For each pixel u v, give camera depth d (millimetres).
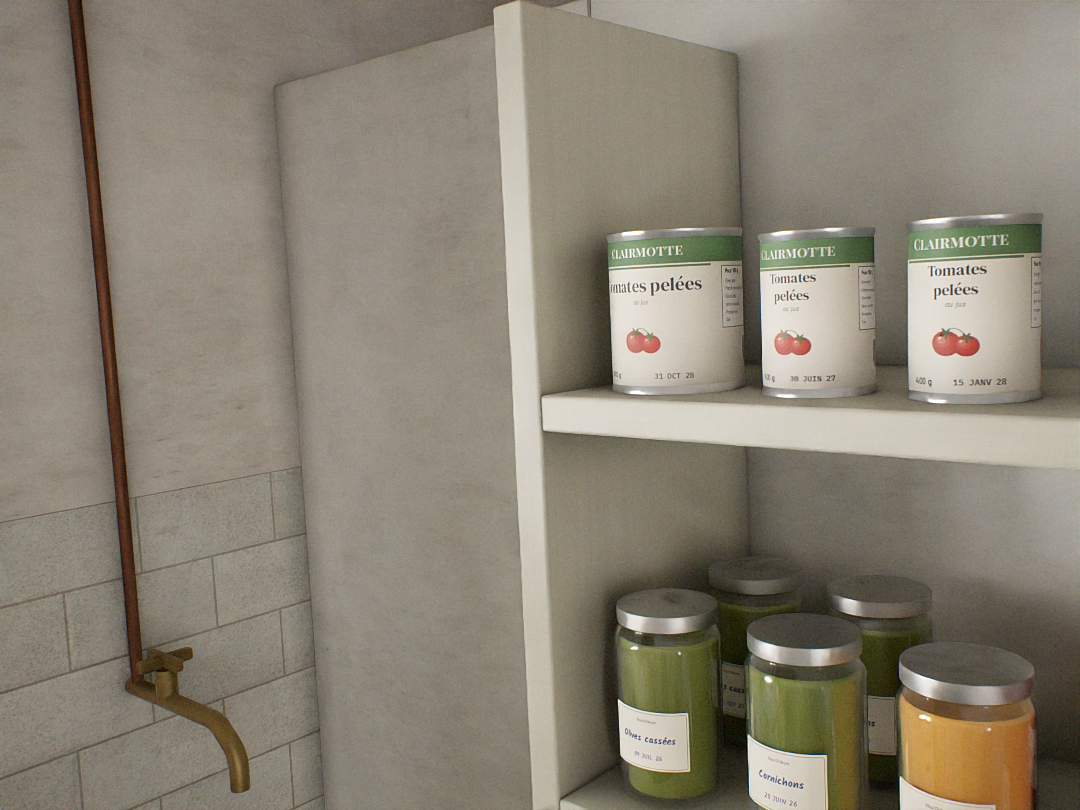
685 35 1028
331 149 1410
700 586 975
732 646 901
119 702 1349
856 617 852
